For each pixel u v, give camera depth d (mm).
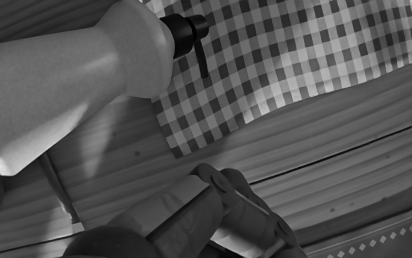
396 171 290
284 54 261
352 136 280
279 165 283
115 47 180
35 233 288
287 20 255
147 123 270
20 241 290
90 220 287
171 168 279
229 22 254
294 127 276
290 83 266
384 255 304
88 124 268
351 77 262
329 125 277
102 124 269
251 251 87
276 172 284
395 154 286
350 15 253
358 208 296
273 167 283
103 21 188
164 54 188
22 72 143
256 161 281
